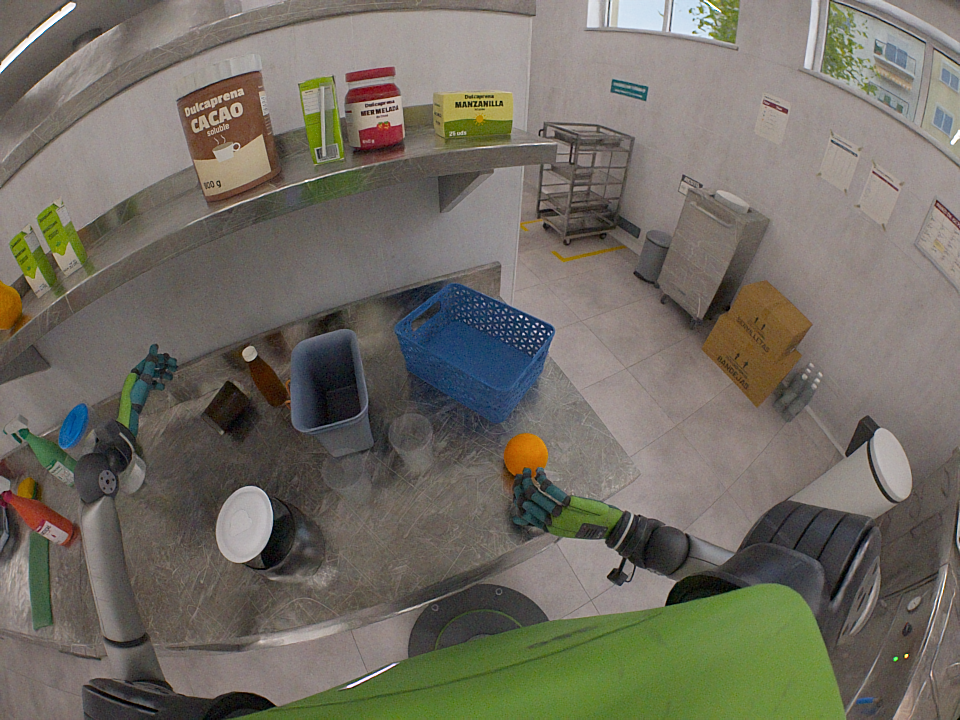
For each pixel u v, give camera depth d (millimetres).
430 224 721
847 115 755
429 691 83
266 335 683
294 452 602
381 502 545
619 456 601
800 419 1570
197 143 275
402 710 67
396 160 376
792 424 1553
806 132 1058
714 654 63
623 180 2496
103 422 238
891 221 770
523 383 642
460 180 550
